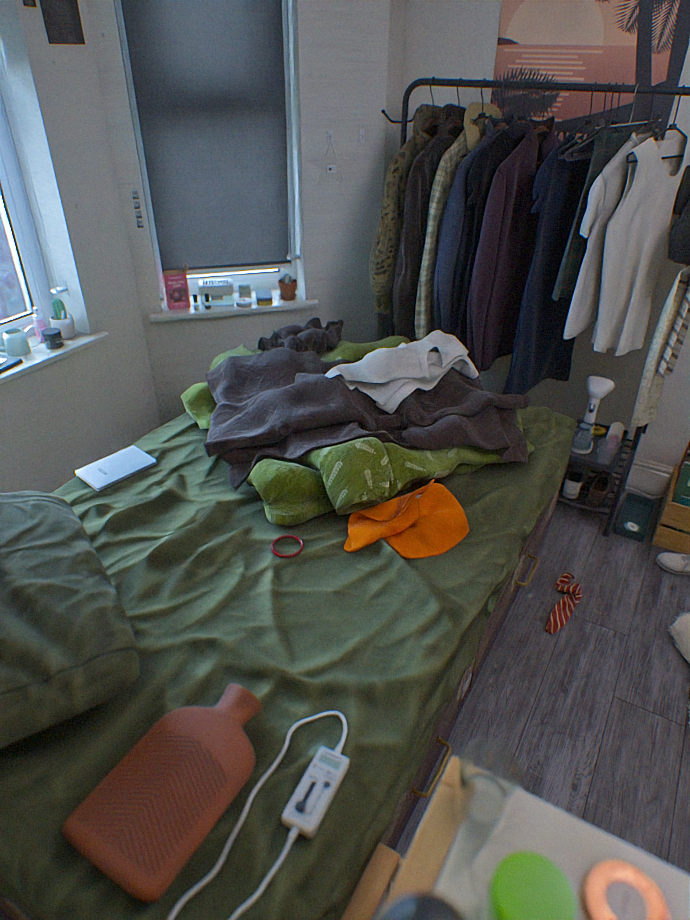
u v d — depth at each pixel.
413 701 1.181
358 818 1.021
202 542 1.546
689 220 1.822
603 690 1.839
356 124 2.338
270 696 1.184
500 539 1.569
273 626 1.321
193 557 1.475
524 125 2.251
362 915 1.096
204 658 1.258
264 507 1.621
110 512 1.641
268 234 2.575
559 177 1.982
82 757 1.079
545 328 2.322
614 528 2.430
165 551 1.493
